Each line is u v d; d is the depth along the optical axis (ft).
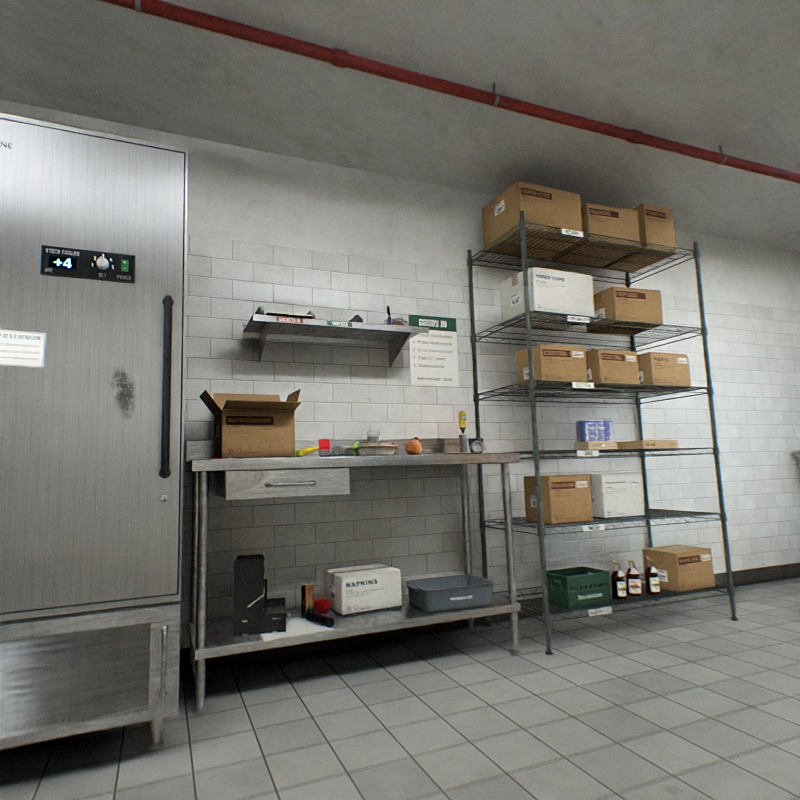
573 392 10.540
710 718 6.126
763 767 5.145
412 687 7.192
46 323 5.592
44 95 7.986
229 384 8.768
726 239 13.808
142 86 7.843
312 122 8.732
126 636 5.536
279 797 4.868
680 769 5.134
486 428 10.484
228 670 8.040
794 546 13.350
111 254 5.886
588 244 10.205
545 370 9.208
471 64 7.596
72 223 5.797
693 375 12.781
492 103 7.914
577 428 9.739
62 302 5.670
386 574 8.325
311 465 7.373
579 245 10.281
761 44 7.446
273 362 9.081
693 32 7.189
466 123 8.876
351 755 5.534
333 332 9.108
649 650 8.360
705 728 5.902
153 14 6.251
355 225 9.960
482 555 9.995
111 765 5.519
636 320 9.977
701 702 6.532
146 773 5.344
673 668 7.615
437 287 10.456
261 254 9.230
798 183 10.569
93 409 5.655
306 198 9.663
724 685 7.009
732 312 13.560
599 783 4.938
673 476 12.154
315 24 6.848
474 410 10.432
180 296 6.117
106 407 5.702
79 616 5.391
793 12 6.945
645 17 6.918
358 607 8.066
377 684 7.328
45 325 5.586
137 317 5.922
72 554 5.431
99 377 5.712
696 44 7.394
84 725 5.302
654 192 11.349
